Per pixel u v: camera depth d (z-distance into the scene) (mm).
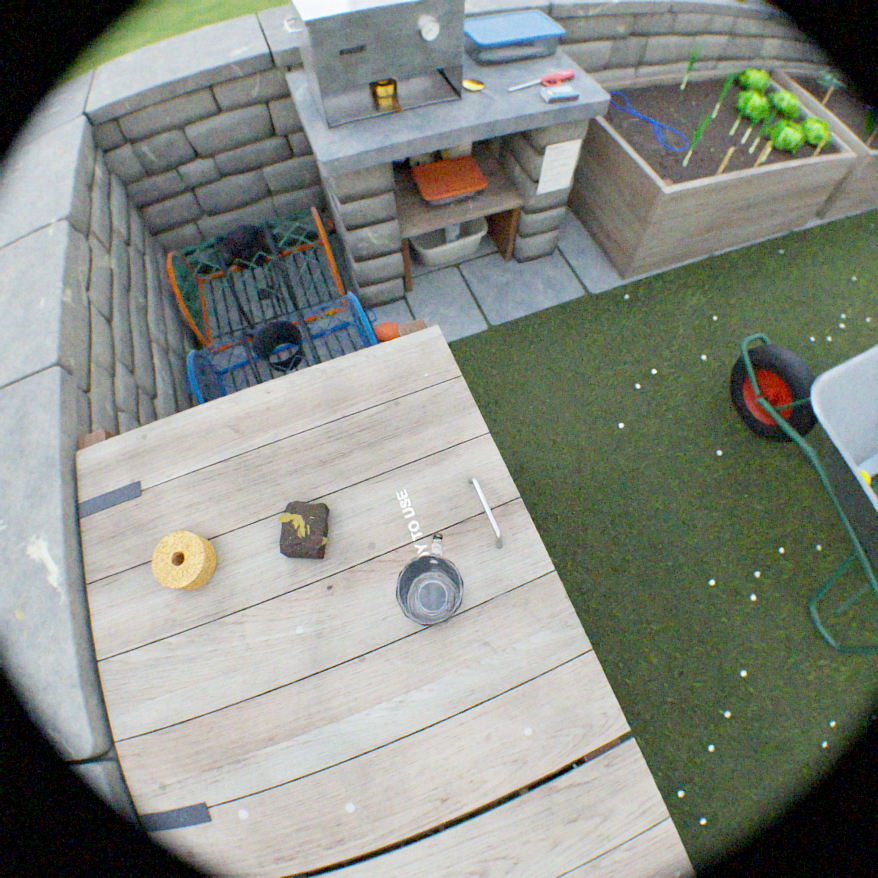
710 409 1791
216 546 731
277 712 630
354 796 585
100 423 966
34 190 1088
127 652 654
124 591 693
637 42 1848
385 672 659
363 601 702
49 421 788
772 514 1608
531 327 1943
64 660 615
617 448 1712
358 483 790
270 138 1664
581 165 2036
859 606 1457
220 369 1824
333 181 1382
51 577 668
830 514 1607
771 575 1512
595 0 1610
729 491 1645
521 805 584
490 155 1896
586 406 1785
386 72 1202
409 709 638
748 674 1373
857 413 1268
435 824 572
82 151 1183
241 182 1757
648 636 1430
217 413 835
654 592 1490
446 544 742
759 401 1586
